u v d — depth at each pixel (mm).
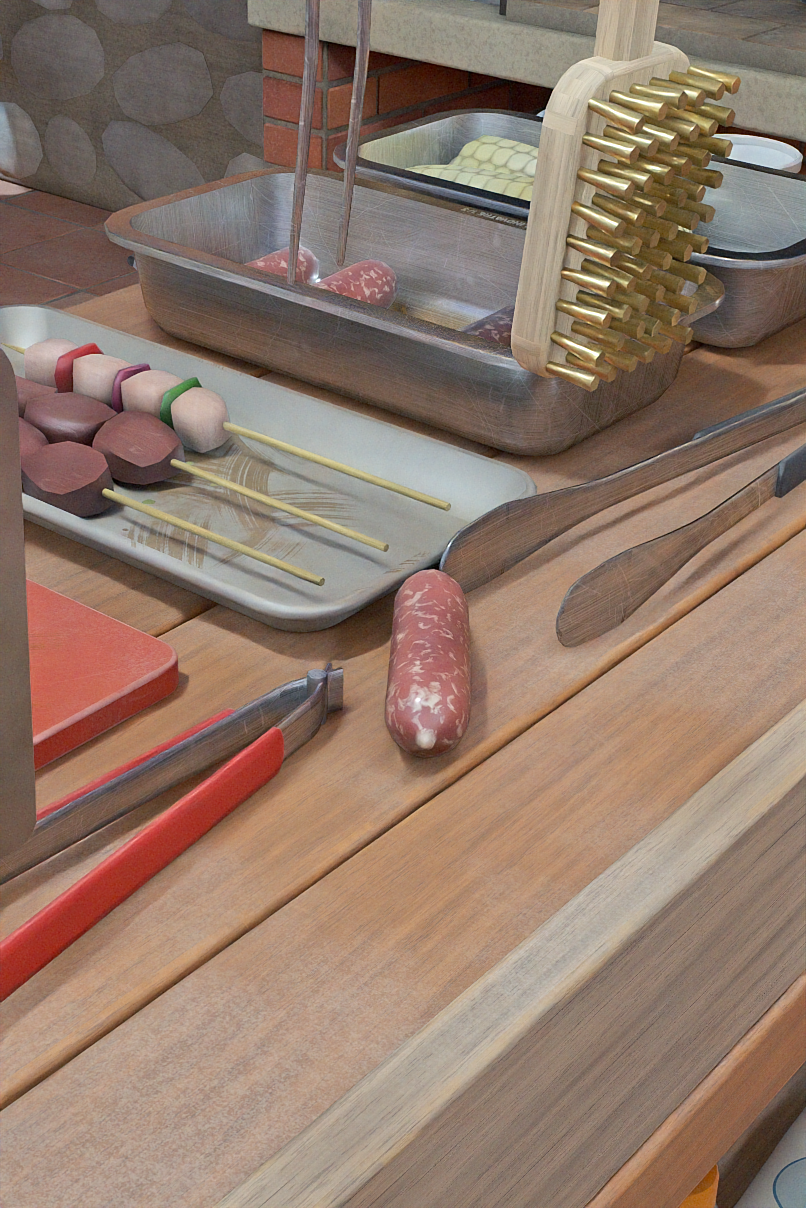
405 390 933
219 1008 566
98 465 847
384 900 614
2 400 373
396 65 2769
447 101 2894
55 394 919
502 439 909
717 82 562
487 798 667
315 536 839
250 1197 384
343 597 744
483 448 931
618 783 677
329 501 871
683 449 888
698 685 739
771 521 869
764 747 537
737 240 1167
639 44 553
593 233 567
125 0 3822
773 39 2234
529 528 818
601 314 563
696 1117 540
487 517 790
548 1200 477
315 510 862
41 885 616
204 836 642
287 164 2753
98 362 940
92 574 805
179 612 779
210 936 596
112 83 3948
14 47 4088
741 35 2248
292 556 821
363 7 435
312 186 1115
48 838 618
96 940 592
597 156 555
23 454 866
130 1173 508
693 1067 532
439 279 1076
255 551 796
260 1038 555
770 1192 1260
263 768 662
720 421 970
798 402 950
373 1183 394
